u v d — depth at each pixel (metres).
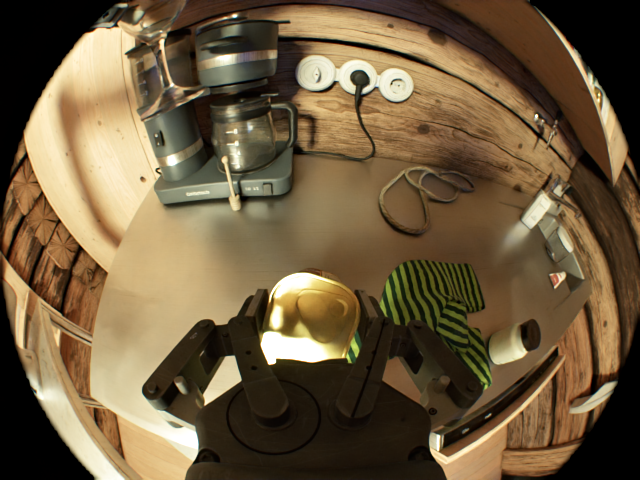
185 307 0.245
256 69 0.206
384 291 0.290
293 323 0.124
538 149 0.418
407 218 0.388
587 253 0.395
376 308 0.126
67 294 0.436
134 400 0.142
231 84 0.224
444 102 0.371
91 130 0.222
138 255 0.280
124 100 0.223
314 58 0.283
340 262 0.315
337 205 0.388
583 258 0.427
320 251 0.323
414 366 0.092
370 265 0.316
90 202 0.413
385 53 0.285
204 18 0.156
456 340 0.233
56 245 0.361
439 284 0.289
